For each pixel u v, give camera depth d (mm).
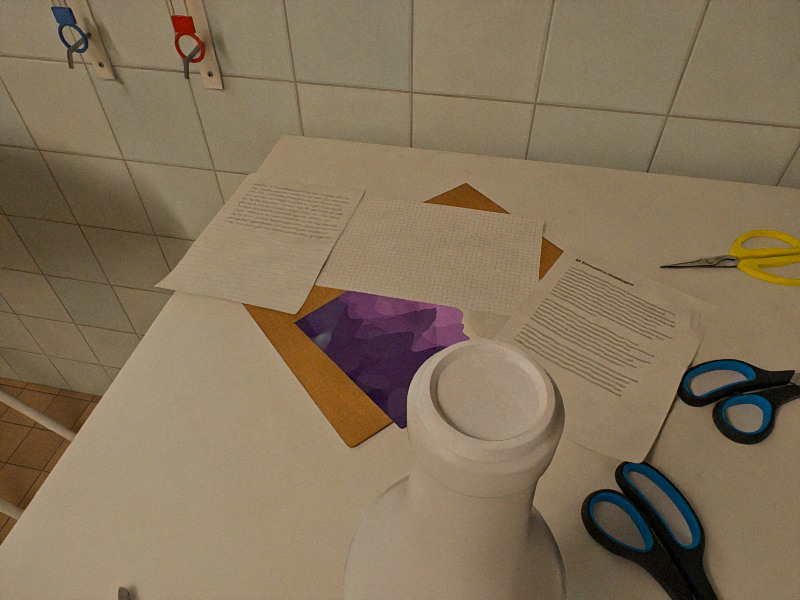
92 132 853
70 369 1412
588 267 555
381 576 173
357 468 412
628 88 643
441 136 736
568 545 372
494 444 110
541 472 119
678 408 445
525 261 561
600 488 400
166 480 406
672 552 361
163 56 737
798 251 565
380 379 462
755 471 408
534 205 632
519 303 520
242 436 431
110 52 749
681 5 574
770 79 605
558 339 494
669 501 393
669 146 682
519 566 157
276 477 407
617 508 389
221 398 455
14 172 950
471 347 128
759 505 390
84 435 432
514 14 612
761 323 507
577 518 385
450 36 643
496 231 595
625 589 353
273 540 376
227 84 747
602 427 433
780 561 364
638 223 609
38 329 1305
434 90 693
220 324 511
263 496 397
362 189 654
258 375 471
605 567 362
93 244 1042
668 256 571
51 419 1336
